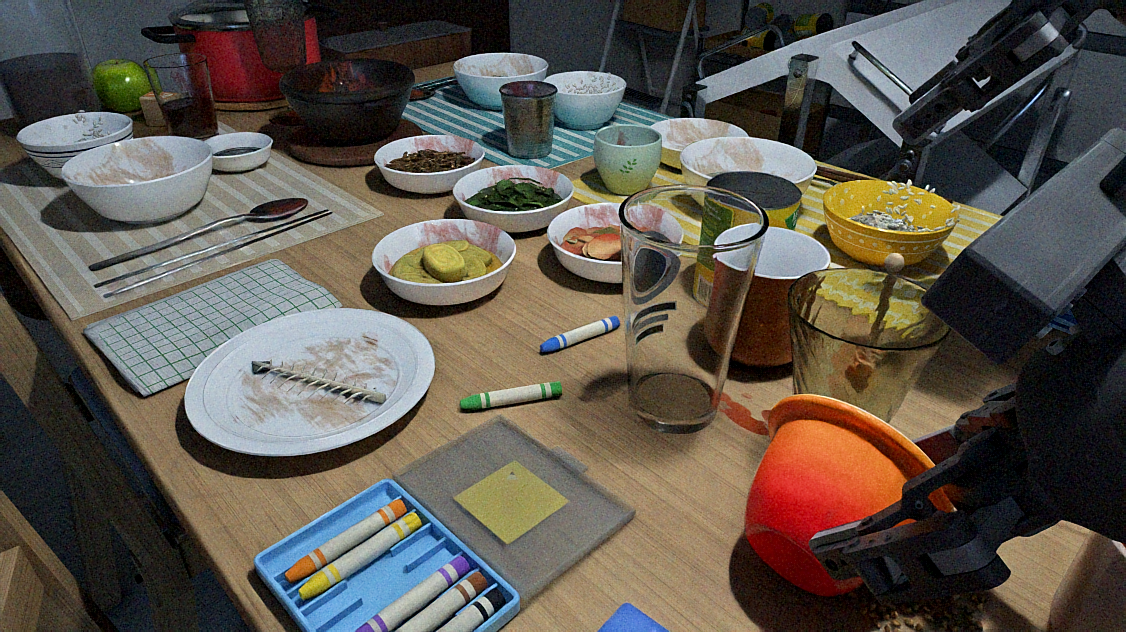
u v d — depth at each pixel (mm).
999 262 214
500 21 2772
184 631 879
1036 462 256
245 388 532
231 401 517
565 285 672
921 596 277
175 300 635
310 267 696
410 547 419
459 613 377
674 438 502
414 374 531
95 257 706
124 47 1979
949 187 1410
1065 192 244
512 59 1151
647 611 389
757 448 494
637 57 3357
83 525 1140
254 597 395
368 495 445
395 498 449
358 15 2388
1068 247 225
